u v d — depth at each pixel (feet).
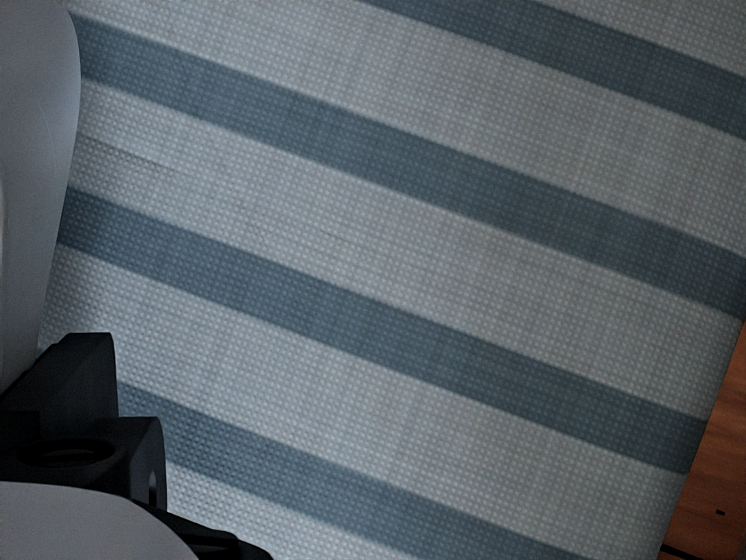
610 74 0.659
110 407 0.617
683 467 0.671
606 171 0.658
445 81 0.665
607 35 0.659
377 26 0.668
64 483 0.449
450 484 0.661
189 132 0.674
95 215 0.676
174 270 0.673
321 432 0.666
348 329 0.666
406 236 0.665
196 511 0.670
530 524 0.658
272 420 0.668
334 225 0.667
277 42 0.671
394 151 0.666
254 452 0.668
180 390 0.671
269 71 0.671
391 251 0.665
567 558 0.658
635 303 0.656
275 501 0.667
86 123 0.678
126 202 0.675
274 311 0.669
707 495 3.425
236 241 0.671
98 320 0.675
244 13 0.673
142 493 0.557
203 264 0.672
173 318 0.672
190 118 0.674
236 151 0.672
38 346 0.677
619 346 0.656
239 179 0.671
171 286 0.673
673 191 0.656
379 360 0.664
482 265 0.662
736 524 3.418
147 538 0.345
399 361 0.664
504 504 0.659
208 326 0.671
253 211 0.670
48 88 0.585
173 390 0.672
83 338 0.604
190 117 0.674
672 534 3.429
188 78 0.674
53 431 0.518
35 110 0.565
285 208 0.669
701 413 0.670
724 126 0.656
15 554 0.318
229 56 0.673
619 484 0.658
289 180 0.669
